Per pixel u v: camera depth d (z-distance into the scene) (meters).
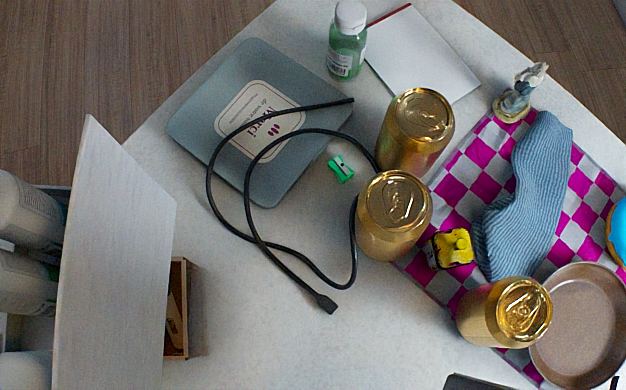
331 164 0.547
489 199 0.547
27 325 0.356
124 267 0.277
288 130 0.563
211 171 0.535
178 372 0.499
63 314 0.200
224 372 0.500
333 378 0.499
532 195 0.534
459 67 0.585
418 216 0.424
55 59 1.742
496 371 0.499
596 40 1.776
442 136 0.444
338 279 0.525
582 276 0.515
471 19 0.610
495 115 0.573
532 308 0.403
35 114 1.682
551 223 0.534
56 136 1.658
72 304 0.209
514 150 0.557
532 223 0.525
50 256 0.372
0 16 1.810
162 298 0.354
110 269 0.256
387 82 0.578
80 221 0.218
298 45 0.597
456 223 0.540
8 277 0.268
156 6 1.796
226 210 0.544
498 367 0.500
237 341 0.508
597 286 0.515
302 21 0.606
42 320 0.358
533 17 1.794
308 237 0.537
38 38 1.771
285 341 0.509
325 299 0.510
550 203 0.541
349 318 0.515
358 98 0.578
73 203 0.211
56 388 0.189
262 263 0.530
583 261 0.502
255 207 0.545
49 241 0.324
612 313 0.507
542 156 0.553
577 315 0.507
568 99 0.582
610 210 0.529
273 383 0.497
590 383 0.474
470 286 0.522
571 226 0.538
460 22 0.608
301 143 0.557
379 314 0.516
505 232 0.511
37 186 0.360
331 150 0.562
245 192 0.526
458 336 0.509
